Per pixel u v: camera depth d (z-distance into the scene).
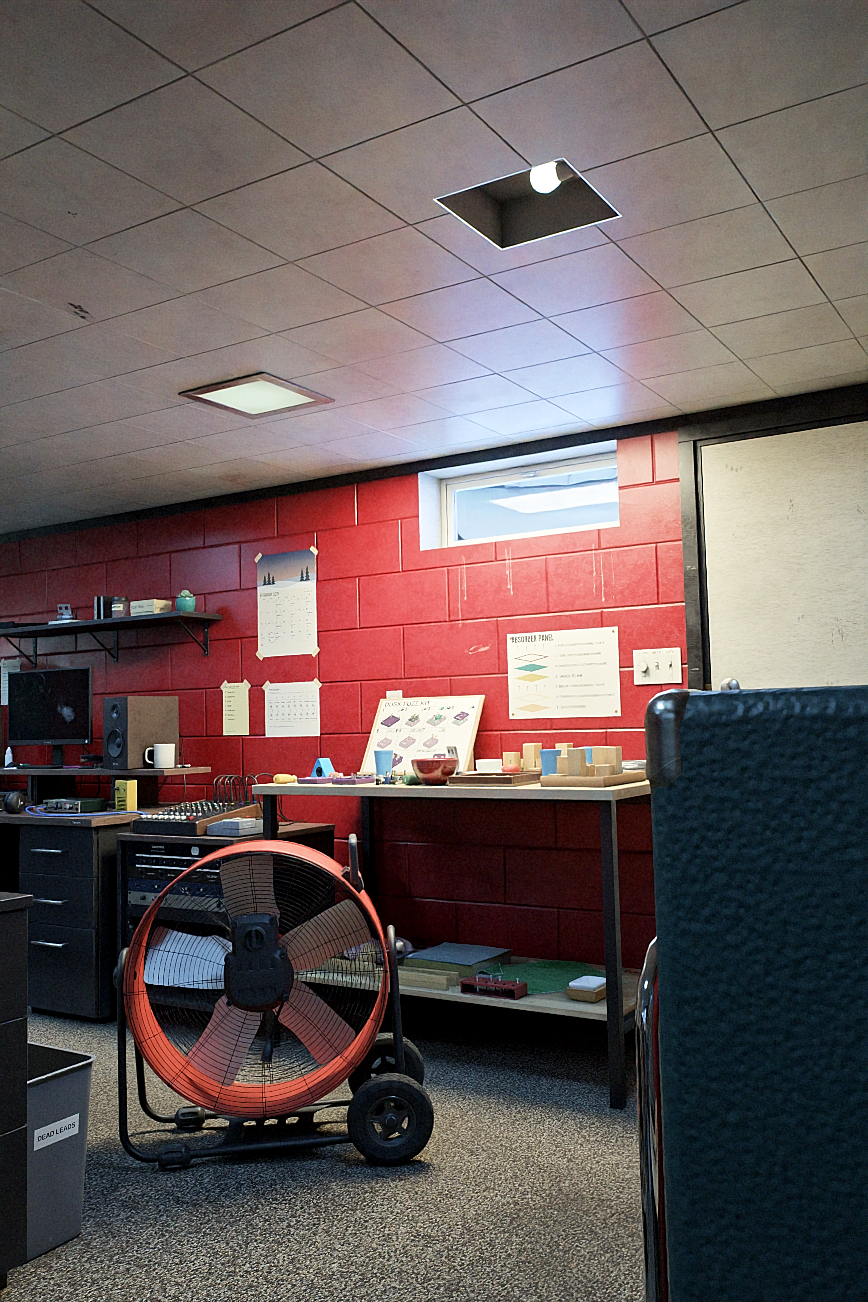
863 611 3.255
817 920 0.258
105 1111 3.021
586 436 3.752
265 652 4.474
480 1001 3.207
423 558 4.090
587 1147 2.683
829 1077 0.255
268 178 1.965
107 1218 2.358
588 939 3.668
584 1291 2.009
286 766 4.389
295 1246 2.210
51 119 1.759
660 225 2.192
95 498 4.635
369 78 1.668
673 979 0.276
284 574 4.441
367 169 1.942
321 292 2.489
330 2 1.491
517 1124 2.847
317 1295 2.018
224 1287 2.055
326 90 1.697
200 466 4.115
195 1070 2.840
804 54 1.636
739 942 0.267
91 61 1.609
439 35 1.568
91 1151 2.736
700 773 0.275
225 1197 2.449
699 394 3.351
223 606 4.610
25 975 2.092
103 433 3.625
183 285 2.431
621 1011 2.967
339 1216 2.340
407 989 3.342
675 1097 0.275
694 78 1.690
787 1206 0.258
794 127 1.838
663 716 0.280
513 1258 2.138
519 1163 2.596
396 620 4.141
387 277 2.415
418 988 3.344
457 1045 3.555
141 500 4.698
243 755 4.512
